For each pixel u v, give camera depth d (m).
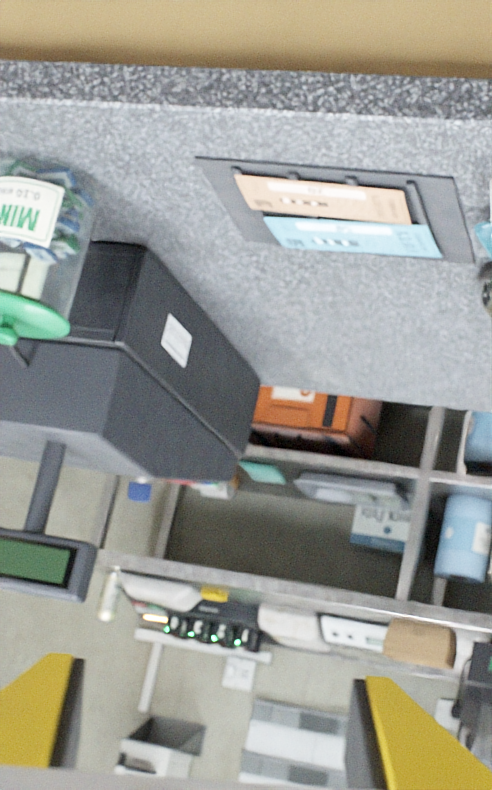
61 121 1.152
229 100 1.073
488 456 3.740
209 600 3.873
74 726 0.193
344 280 1.364
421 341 1.489
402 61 1.075
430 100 1.022
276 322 1.532
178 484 4.240
